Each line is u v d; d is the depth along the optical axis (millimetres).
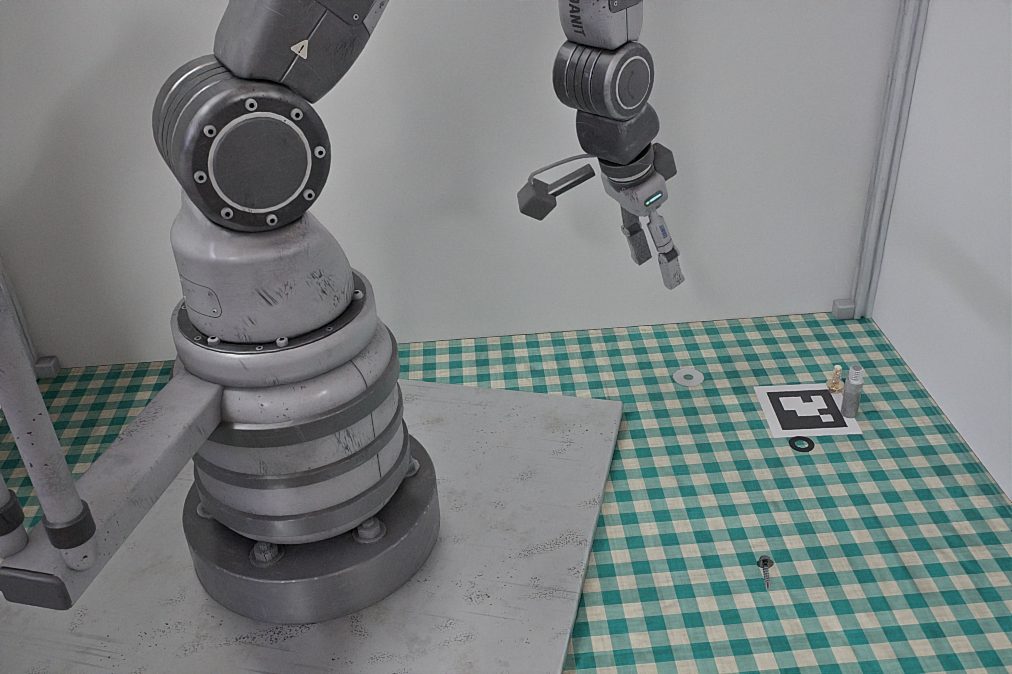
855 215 1032
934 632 706
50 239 979
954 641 699
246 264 605
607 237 1024
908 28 908
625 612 734
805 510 821
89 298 1018
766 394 966
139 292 1018
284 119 580
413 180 974
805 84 950
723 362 1018
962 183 861
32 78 893
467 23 895
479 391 963
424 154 960
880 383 974
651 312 1078
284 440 648
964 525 798
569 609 718
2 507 501
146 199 964
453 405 944
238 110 565
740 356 1026
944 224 899
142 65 894
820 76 947
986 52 806
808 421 925
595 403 938
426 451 813
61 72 892
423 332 1070
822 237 1043
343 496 695
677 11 903
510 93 933
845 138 984
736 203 1014
